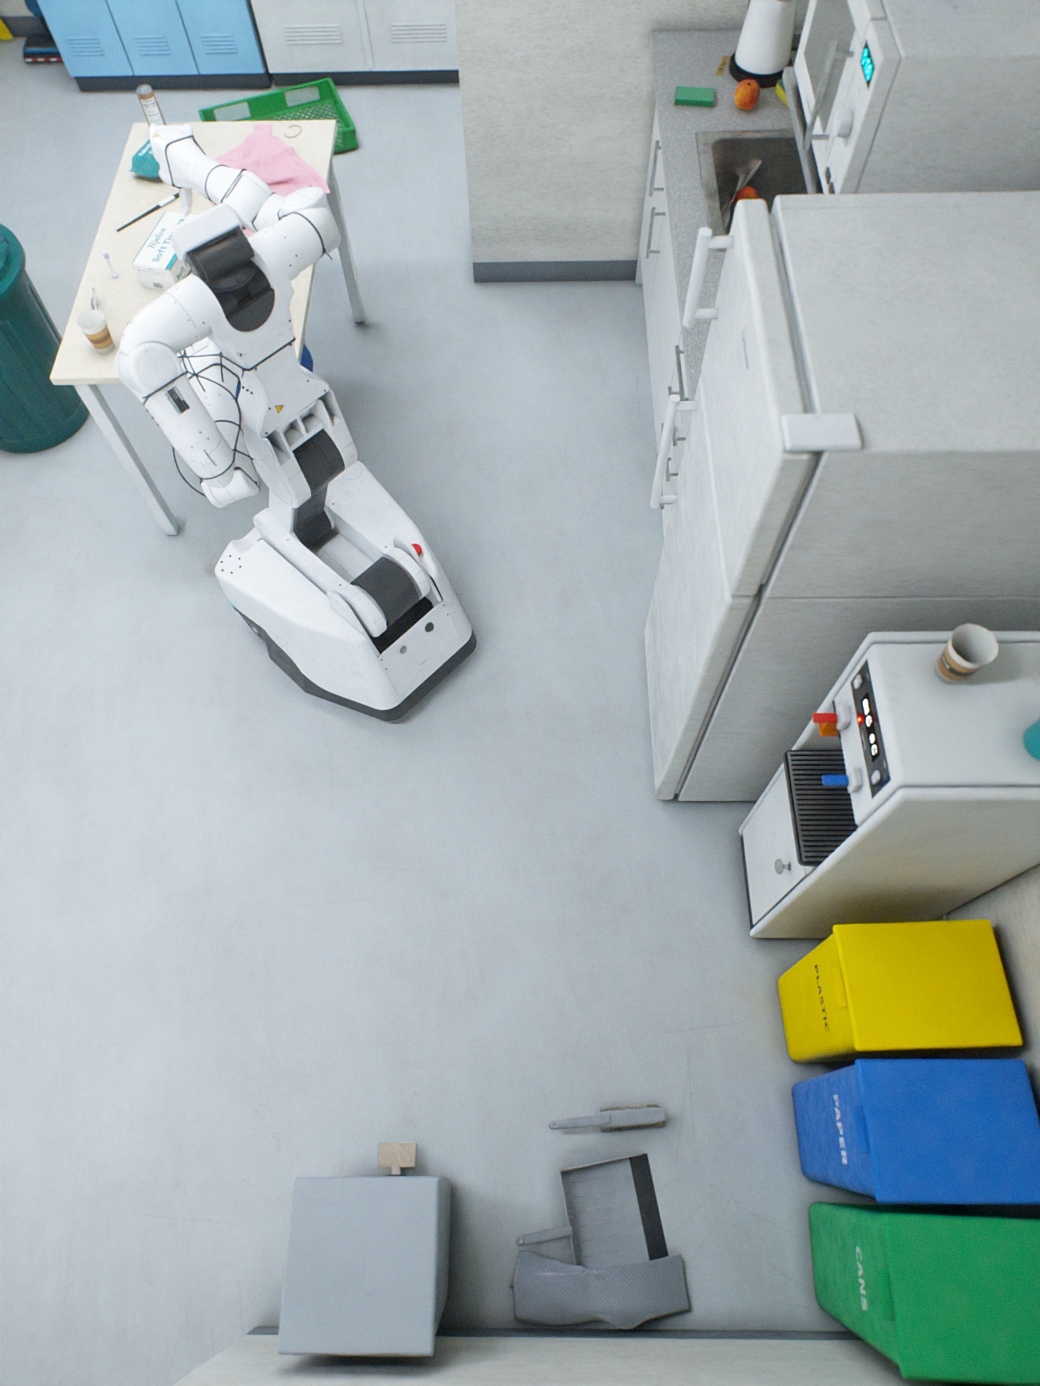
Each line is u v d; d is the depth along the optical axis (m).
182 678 2.714
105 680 2.716
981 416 1.227
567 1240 2.037
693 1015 2.250
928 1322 1.496
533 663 2.715
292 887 2.417
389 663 2.430
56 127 3.991
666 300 2.660
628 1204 2.063
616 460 3.066
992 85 1.411
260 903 2.399
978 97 1.427
